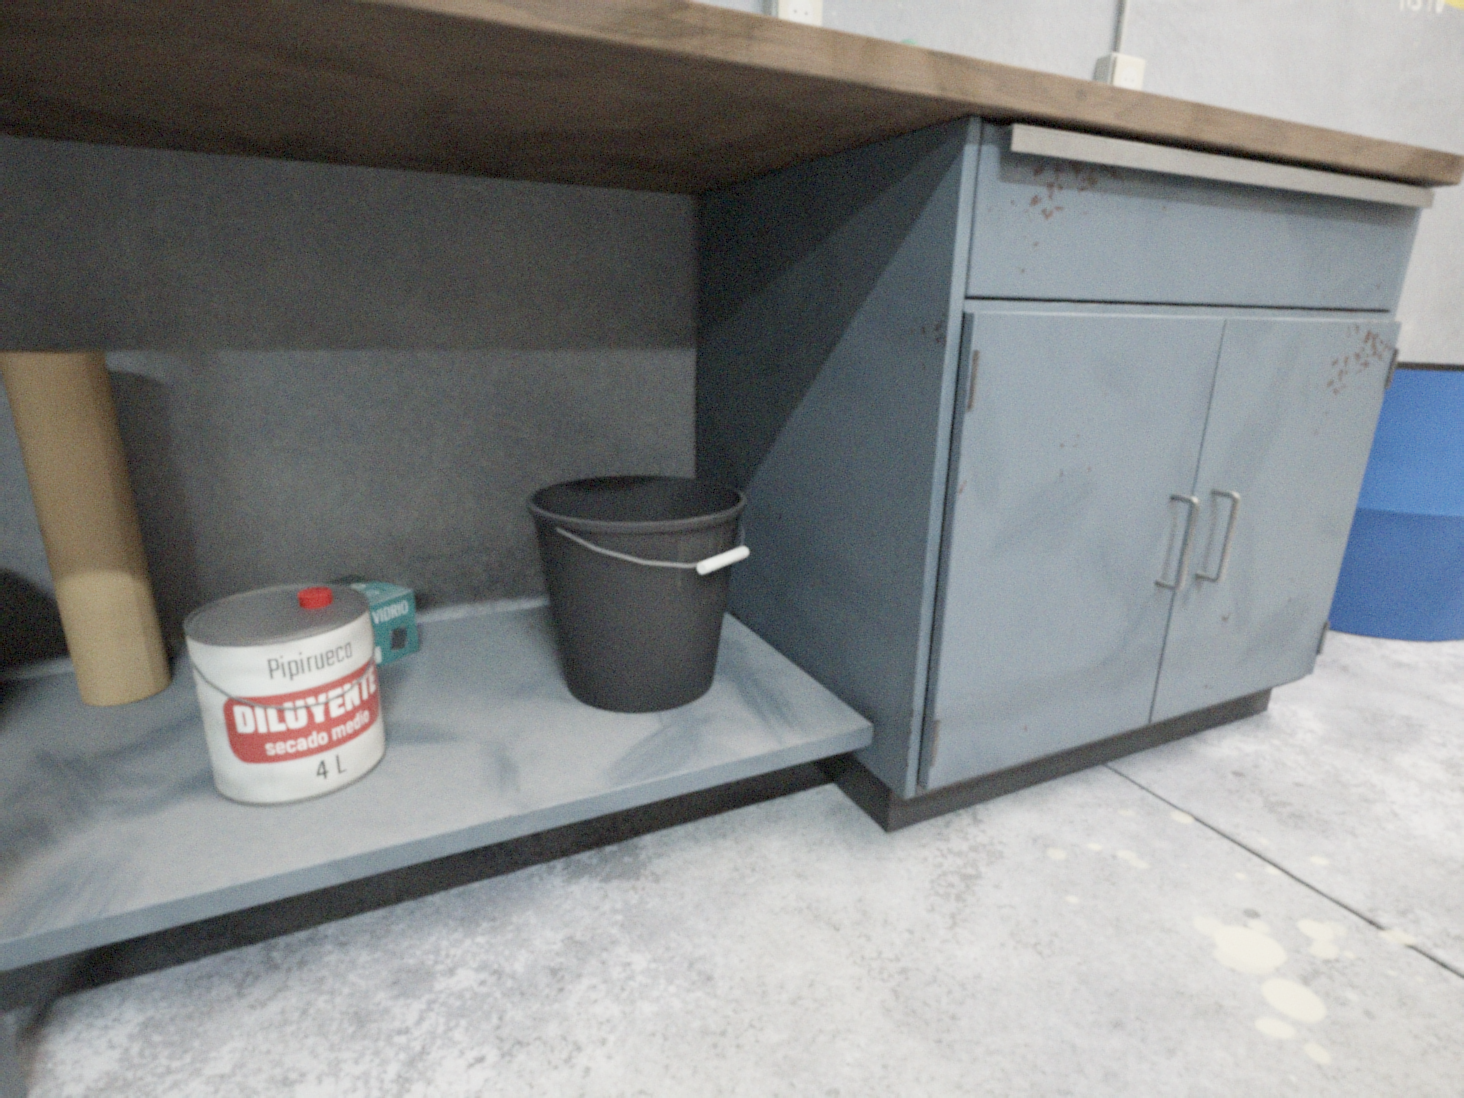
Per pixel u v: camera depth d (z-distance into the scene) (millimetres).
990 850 1042
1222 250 990
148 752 936
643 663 1016
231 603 887
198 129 920
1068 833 1079
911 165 862
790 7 1318
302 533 1254
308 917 906
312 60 650
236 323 1142
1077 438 941
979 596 941
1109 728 1128
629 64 644
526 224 1276
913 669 959
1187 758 1270
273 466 1212
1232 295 1020
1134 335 937
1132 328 932
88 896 709
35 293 1038
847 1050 755
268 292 1149
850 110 776
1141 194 906
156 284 1091
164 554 1180
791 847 1040
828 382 1055
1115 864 1020
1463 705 1465
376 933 885
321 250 1164
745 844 1044
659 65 645
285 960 846
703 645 1056
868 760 1071
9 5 540
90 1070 721
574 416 1395
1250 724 1381
